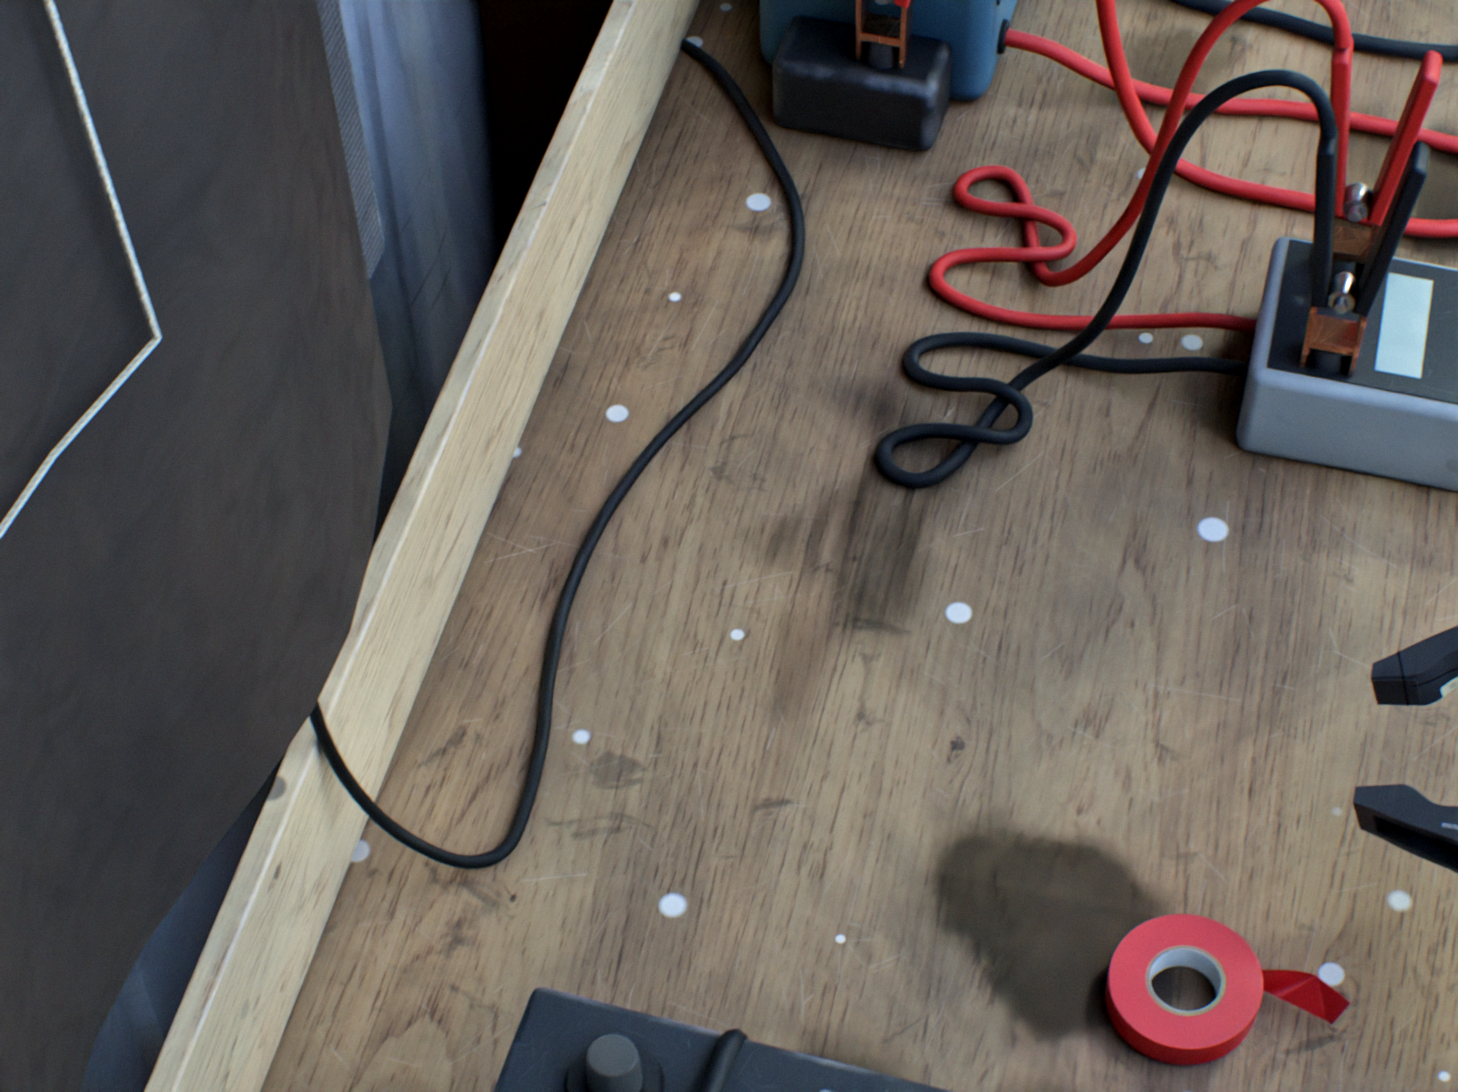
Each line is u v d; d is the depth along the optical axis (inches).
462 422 48.56
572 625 50.11
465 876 46.88
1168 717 48.59
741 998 45.33
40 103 24.85
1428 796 47.42
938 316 54.60
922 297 54.92
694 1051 36.35
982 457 52.34
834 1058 44.60
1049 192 56.69
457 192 76.36
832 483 52.03
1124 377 53.52
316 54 31.51
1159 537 51.08
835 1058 44.60
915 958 45.72
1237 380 53.43
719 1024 45.04
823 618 50.09
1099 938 45.83
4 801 27.77
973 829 47.25
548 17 72.98
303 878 44.51
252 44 28.42
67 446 27.23
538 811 47.66
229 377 29.66
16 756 27.88
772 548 51.10
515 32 73.74
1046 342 54.12
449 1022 45.14
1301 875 46.51
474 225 78.68
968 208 56.15
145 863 31.39
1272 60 59.13
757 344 54.08
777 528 51.39
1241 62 59.10
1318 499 51.56
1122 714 48.65
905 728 48.57
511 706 49.03
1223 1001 44.36
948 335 53.86
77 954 30.26
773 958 45.78
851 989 45.39
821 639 49.80
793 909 46.36
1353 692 48.82
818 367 53.83
